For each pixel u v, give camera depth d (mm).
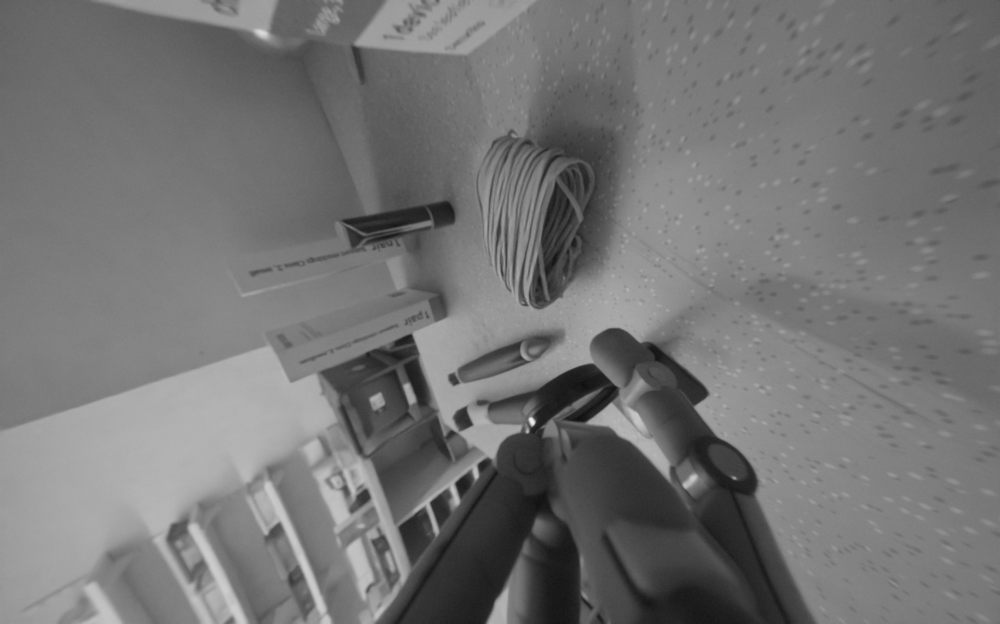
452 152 256
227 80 452
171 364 440
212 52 446
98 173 406
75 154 399
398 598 64
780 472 161
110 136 409
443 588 64
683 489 102
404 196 343
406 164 316
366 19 155
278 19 150
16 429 1807
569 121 173
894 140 105
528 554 90
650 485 56
